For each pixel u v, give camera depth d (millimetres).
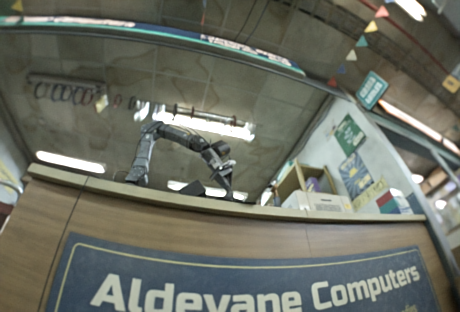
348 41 1699
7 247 330
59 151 2767
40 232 401
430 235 847
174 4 1469
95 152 2812
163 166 3081
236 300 453
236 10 1538
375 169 1409
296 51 1820
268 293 486
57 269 357
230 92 2178
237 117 2433
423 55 1677
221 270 502
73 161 2412
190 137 902
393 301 524
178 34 1472
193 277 468
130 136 2602
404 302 525
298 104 2296
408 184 1090
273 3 1485
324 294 513
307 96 2212
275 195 986
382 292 547
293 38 1724
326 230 701
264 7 1515
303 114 2404
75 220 466
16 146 2370
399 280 595
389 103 2229
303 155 2552
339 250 651
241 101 2267
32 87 1871
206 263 505
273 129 2580
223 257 531
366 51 1756
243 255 558
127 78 1977
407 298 539
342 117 1911
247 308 444
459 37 1289
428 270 668
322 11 1507
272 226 655
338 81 2050
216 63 1922
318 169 2025
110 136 2585
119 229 500
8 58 1514
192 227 576
